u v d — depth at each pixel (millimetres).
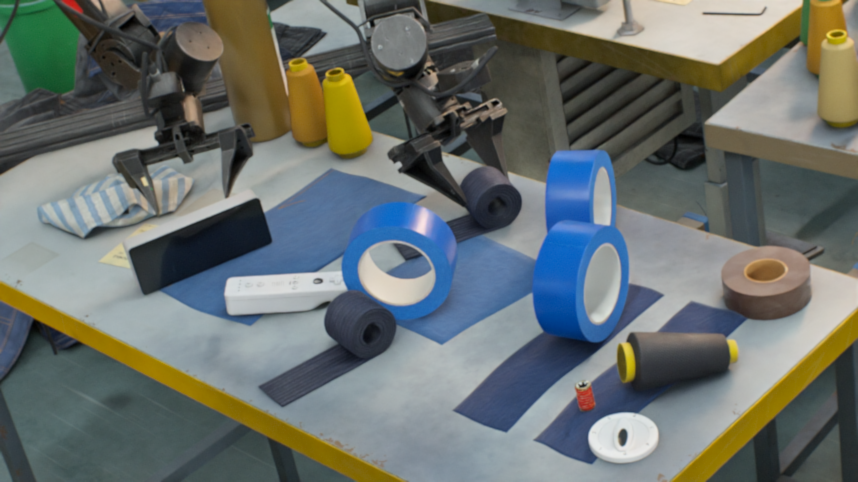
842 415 1801
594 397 1648
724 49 2212
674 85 2726
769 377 1629
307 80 2162
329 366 1774
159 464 2956
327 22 3336
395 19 1900
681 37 2265
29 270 2066
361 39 1957
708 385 1636
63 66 4127
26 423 3135
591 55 2335
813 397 2790
